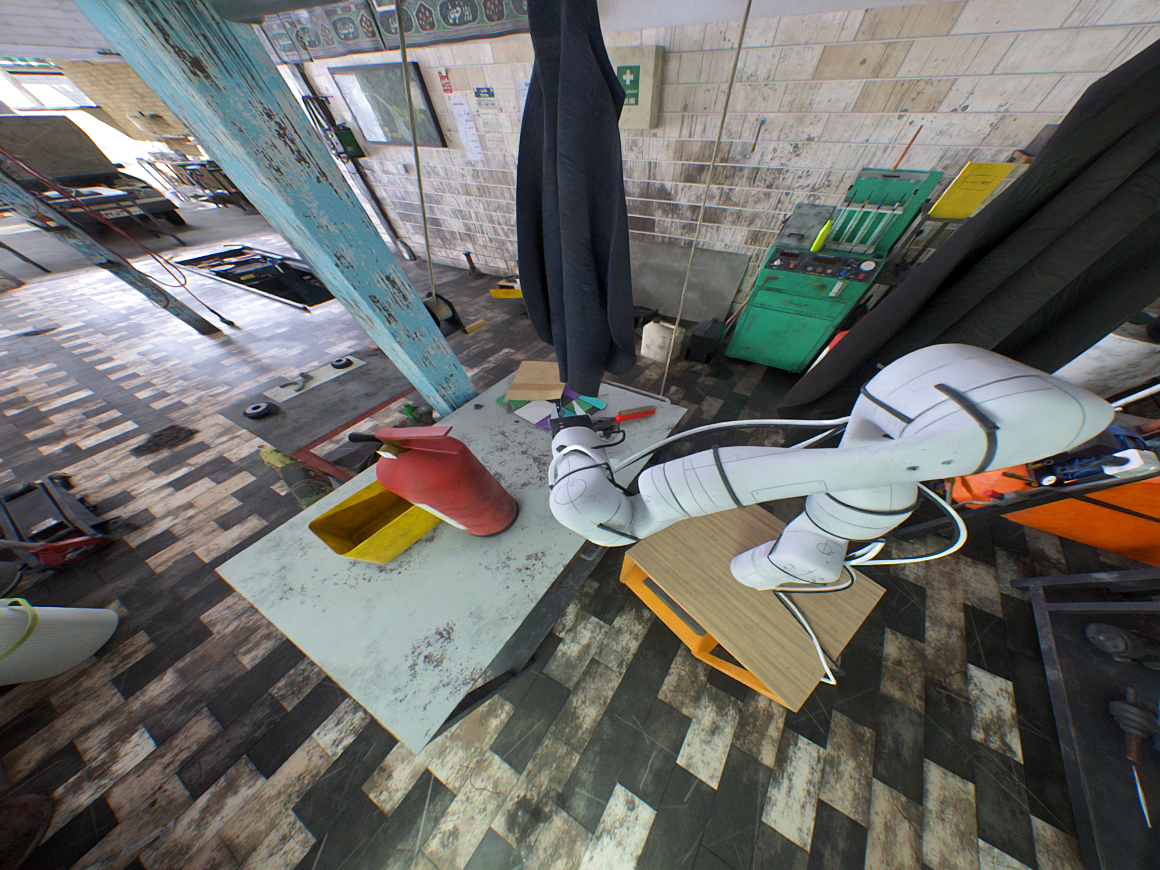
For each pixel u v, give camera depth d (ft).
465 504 1.980
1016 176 5.627
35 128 15.028
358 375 4.077
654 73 6.387
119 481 6.373
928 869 3.089
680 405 7.810
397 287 2.658
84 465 6.666
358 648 2.107
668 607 4.307
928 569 5.049
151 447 6.999
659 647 4.361
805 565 1.598
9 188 6.935
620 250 1.745
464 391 3.889
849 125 6.009
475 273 13.954
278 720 3.878
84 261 15.490
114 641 4.466
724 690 4.038
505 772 3.561
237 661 4.293
